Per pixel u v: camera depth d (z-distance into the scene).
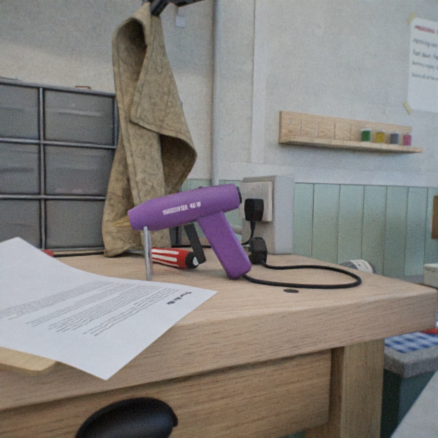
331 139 1.082
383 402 0.705
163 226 0.481
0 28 0.789
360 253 1.241
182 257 0.548
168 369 0.328
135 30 0.646
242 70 1.020
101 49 0.872
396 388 0.678
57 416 0.347
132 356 0.264
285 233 0.710
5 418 0.329
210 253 0.712
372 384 0.493
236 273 0.488
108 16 0.873
